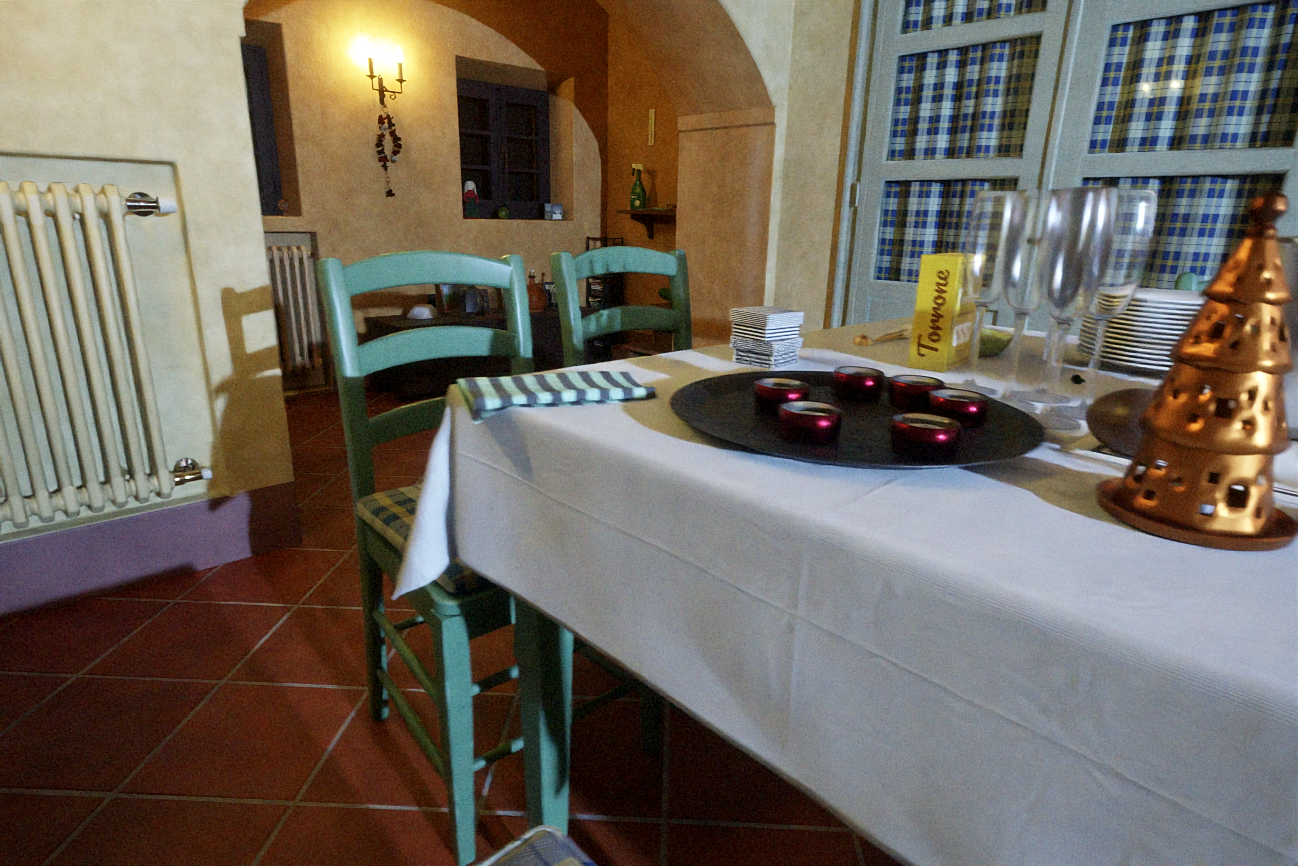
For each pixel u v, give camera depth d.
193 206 1.783
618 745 1.368
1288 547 0.466
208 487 2.002
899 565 0.441
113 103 1.638
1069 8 2.313
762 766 1.325
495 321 3.958
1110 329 0.982
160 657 1.598
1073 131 2.364
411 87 3.825
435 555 0.871
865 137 2.887
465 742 1.048
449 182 4.081
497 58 4.109
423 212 4.019
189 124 1.741
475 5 3.956
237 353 1.922
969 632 0.416
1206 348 0.461
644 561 0.625
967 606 0.414
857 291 3.033
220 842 1.141
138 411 1.853
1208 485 0.464
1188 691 0.341
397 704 1.272
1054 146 2.402
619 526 0.641
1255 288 0.444
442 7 3.840
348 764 1.306
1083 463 0.618
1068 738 0.387
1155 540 0.471
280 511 2.090
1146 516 0.489
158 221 1.792
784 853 1.146
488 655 1.633
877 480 0.566
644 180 4.568
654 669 0.639
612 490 0.639
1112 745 0.371
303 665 1.582
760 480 0.559
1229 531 0.464
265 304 1.941
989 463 0.612
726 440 0.656
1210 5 2.067
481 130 4.395
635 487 0.614
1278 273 0.444
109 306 1.664
